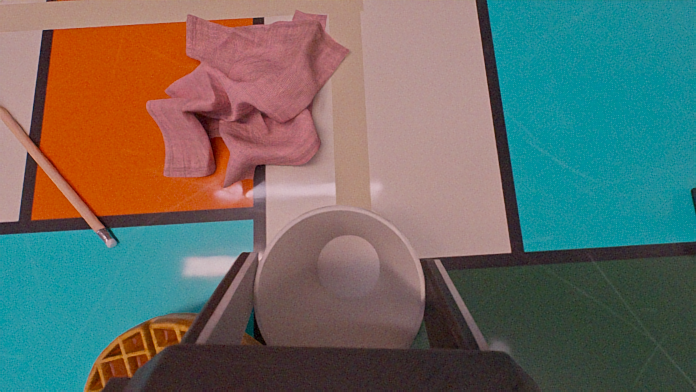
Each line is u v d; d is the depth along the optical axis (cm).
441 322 11.0
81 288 23.8
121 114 26.2
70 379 22.7
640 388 22.2
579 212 24.4
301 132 23.0
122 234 24.4
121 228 24.5
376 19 27.5
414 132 25.7
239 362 7.0
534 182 24.9
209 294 23.6
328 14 27.6
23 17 27.8
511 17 27.4
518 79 26.4
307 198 24.8
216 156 25.5
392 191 24.8
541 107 25.9
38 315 23.5
